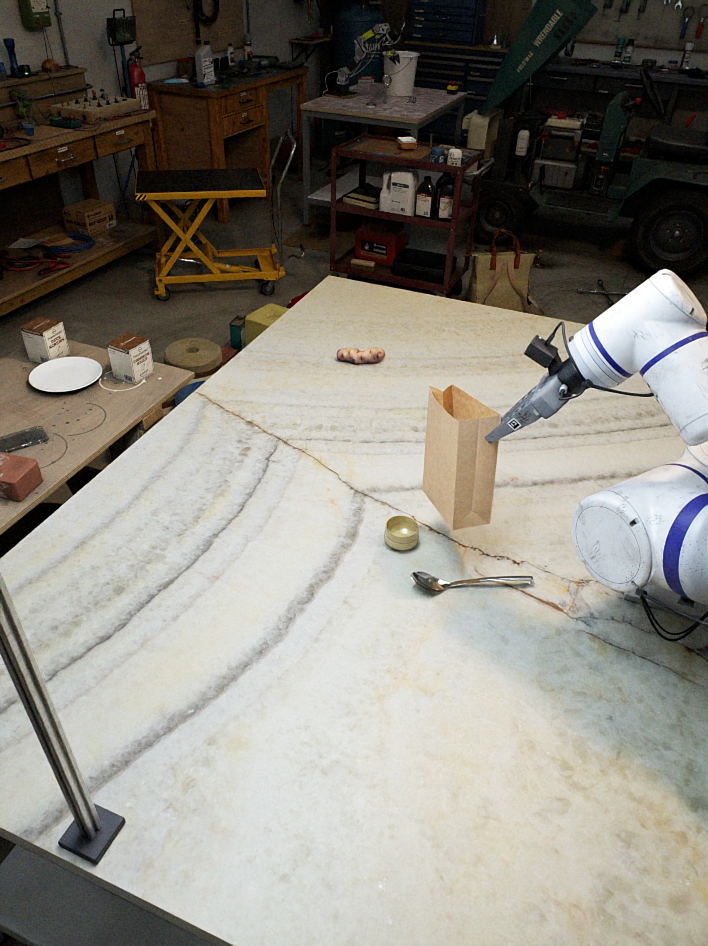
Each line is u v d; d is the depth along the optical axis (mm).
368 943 821
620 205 4517
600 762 1012
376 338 2051
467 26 6618
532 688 1108
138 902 866
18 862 1446
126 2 4624
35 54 4105
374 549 1347
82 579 1261
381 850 905
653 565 1001
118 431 1814
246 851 898
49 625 1176
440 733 1040
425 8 6677
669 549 971
